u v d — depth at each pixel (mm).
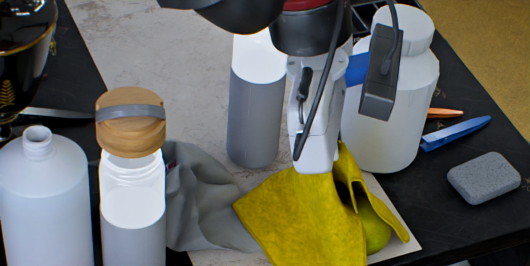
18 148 984
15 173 970
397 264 1238
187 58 1434
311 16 986
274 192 1277
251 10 856
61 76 1379
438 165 1359
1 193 979
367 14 1547
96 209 1233
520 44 2993
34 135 979
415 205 1306
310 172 1033
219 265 1199
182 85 1396
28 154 971
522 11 3103
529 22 3070
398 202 1305
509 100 2819
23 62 1077
